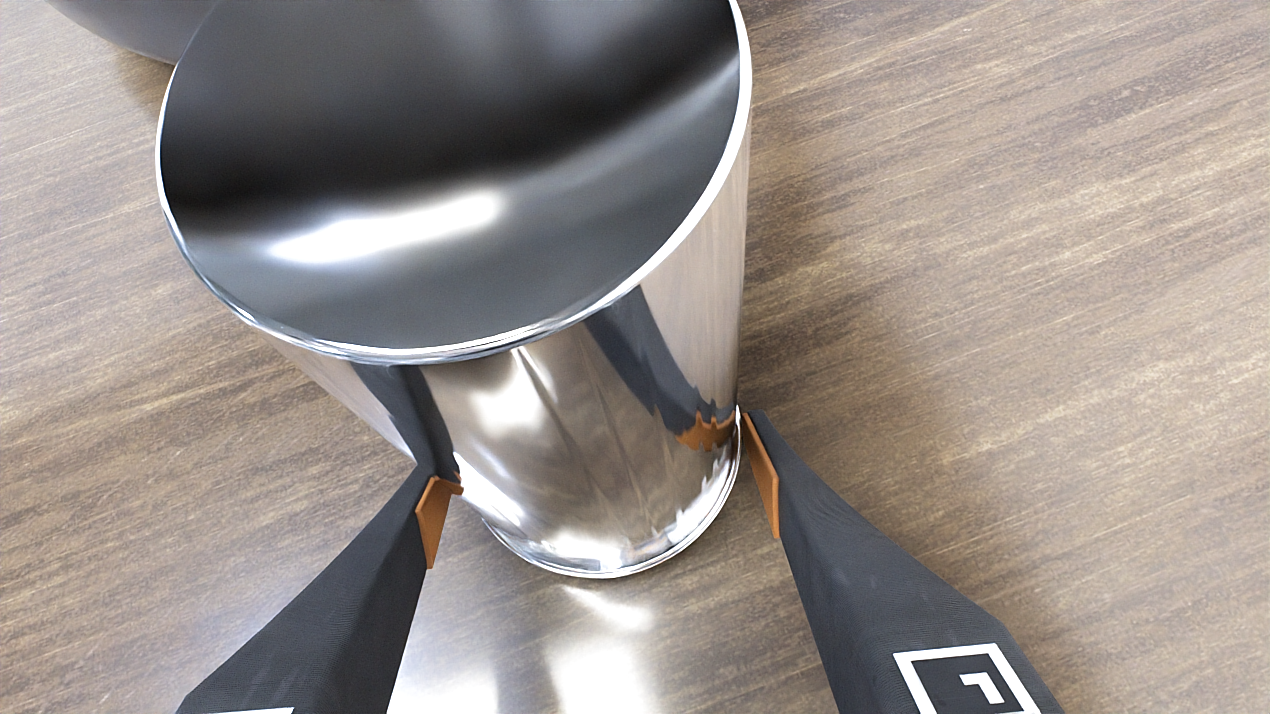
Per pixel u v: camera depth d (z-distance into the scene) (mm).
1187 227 204
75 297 228
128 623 192
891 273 207
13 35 270
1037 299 200
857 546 123
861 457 190
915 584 112
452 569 190
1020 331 198
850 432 193
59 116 254
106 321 224
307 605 119
